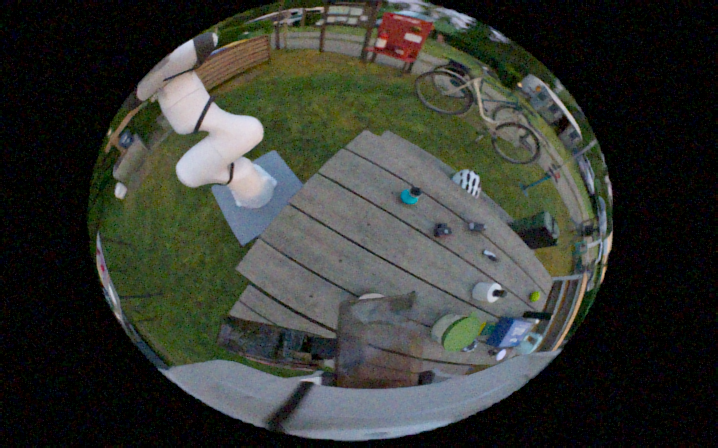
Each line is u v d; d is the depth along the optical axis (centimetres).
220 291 105.3
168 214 112.9
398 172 62.3
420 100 176.9
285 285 48.3
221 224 118.9
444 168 102.4
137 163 112.9
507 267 57.8
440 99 197.0
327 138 149.3
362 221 56.0
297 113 155.9
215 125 26.8
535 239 74.6
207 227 117.1
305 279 49.5
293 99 161.6
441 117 181.1
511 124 123.8
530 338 88.9
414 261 54.4
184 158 28.2
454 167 158.5
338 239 53.8
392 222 57.0
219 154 32.4
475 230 57.4
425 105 180.5
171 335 75.2
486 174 163.8
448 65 139.7
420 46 137.3
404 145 103.2
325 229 54.1
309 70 187.6
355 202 57.4
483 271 56.2
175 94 14.2
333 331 72.0
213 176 35.6
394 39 141.0
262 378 5.3
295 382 5.8
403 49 144.6
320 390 5.2
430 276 53.6
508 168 175.1
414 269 53.7
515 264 58.8
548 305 102.7
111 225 84.5
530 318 45.6
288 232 52.6
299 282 49.1
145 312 73.0
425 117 174.9
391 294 50.9
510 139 145.2
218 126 27.5
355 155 62.2
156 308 82.2
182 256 106.1
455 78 117.9
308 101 163.0
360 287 50.6
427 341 46.8
